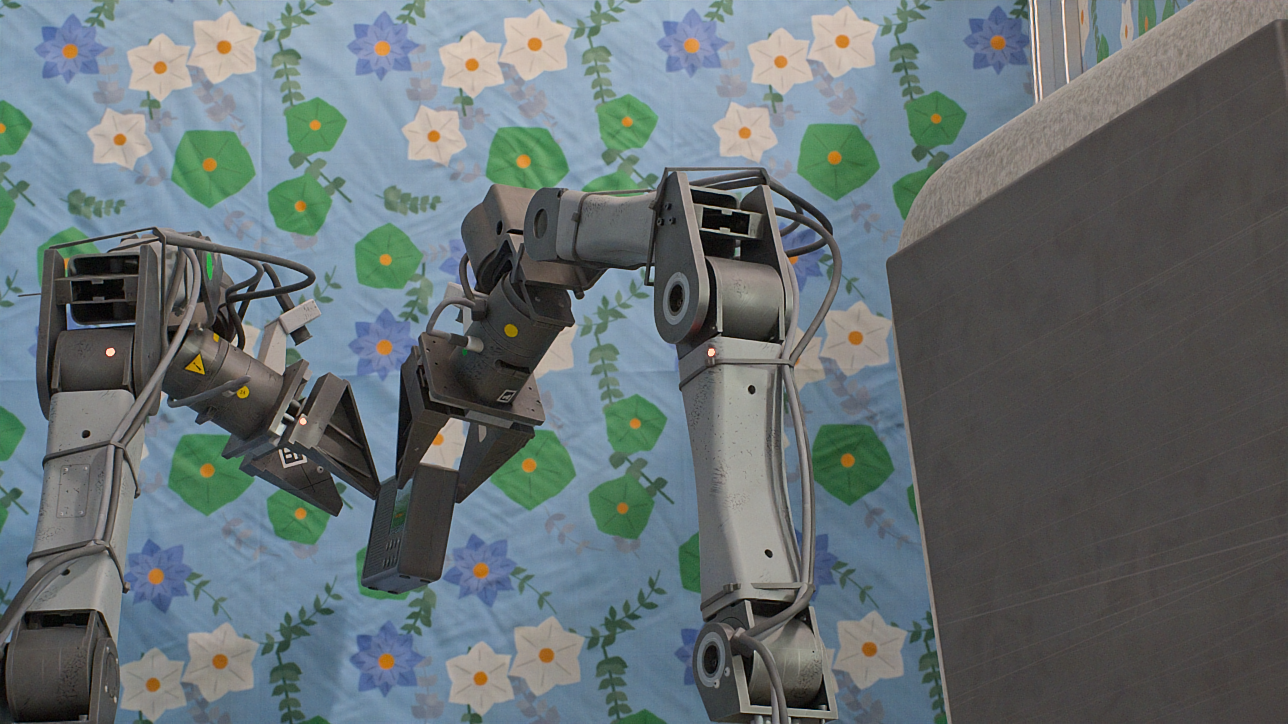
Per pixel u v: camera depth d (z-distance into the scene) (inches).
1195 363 54.62
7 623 87.89
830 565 114.73
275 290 104.68
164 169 117.30
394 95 118.42
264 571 113.74
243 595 113.50
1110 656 57.13
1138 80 56.76
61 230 116.55
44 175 117.04
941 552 62.34
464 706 112.86
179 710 112.37
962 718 61.77
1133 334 56.27
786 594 89.60
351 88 118.41
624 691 113.25
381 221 117.18
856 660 113.91
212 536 113.97
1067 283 58.13
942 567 62.32
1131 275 56.29
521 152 118.09
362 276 116.62
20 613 88.03
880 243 117.83
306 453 106.11
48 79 117.96
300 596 113.58
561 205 100.03
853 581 114.62
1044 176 58.75
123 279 102.06
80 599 89.02
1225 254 53.78
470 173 117.79
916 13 120.16
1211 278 54.15
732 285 92.09
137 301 94.76
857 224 117.98
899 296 63.59
